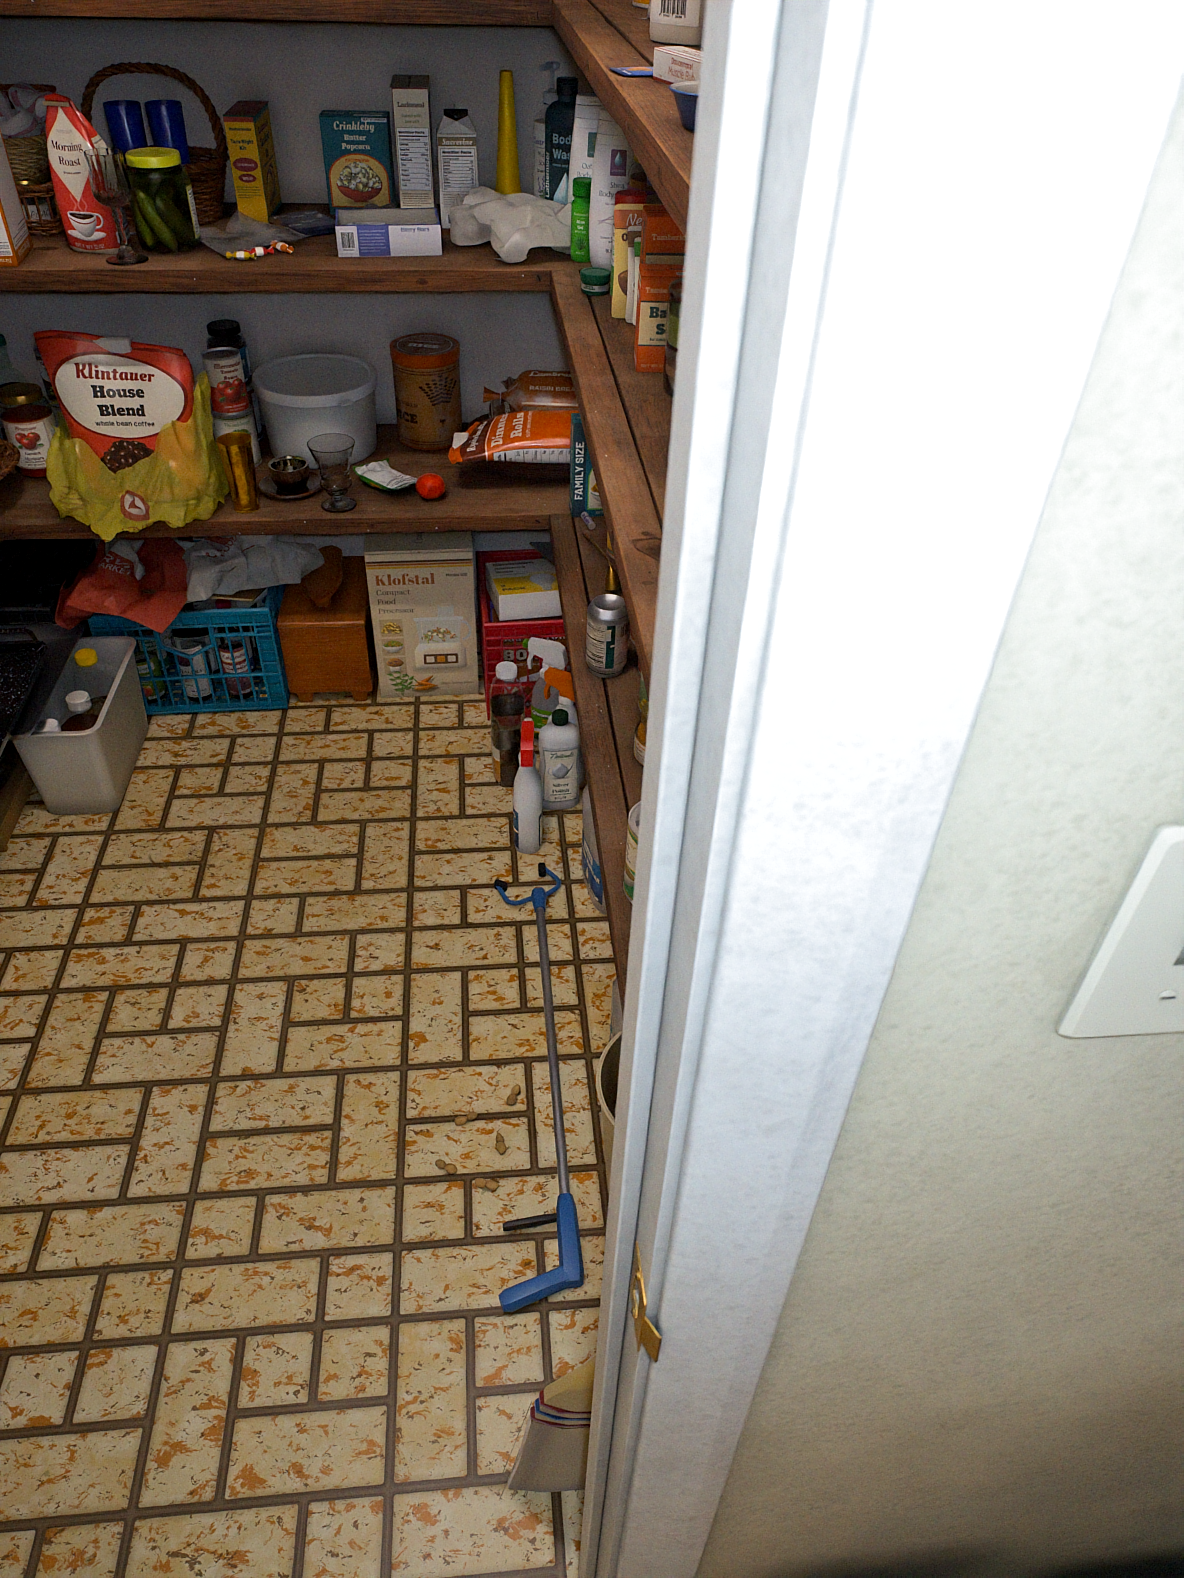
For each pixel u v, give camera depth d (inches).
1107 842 14.40
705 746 13.86
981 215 8.69
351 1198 63.22
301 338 92.31
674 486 12.91
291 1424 54.05
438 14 63.60
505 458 84.61
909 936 15.28
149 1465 52.52
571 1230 60.88
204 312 90.25
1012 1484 32.49
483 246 77.25
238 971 75.81
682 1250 20.04
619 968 50.30
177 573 91.94
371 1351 56.79
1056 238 8.77
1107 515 11.16
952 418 9.76
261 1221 62.02
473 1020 73.13
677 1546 31.47
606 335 63.38
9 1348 56.44
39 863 83.34
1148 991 16.32
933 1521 34.24
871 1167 19.40
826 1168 18.12
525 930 79.40
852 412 9.79
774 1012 15.38
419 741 96.04
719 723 12.98
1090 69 8.03
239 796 89.84
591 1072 70.23
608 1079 60.21
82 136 69.41
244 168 77.90
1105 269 8.97
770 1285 20.79
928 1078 17.69
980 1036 17.05
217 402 86.05
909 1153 19.21
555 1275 58.96
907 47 8.01
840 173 8.80
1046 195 8.58
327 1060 70.41
